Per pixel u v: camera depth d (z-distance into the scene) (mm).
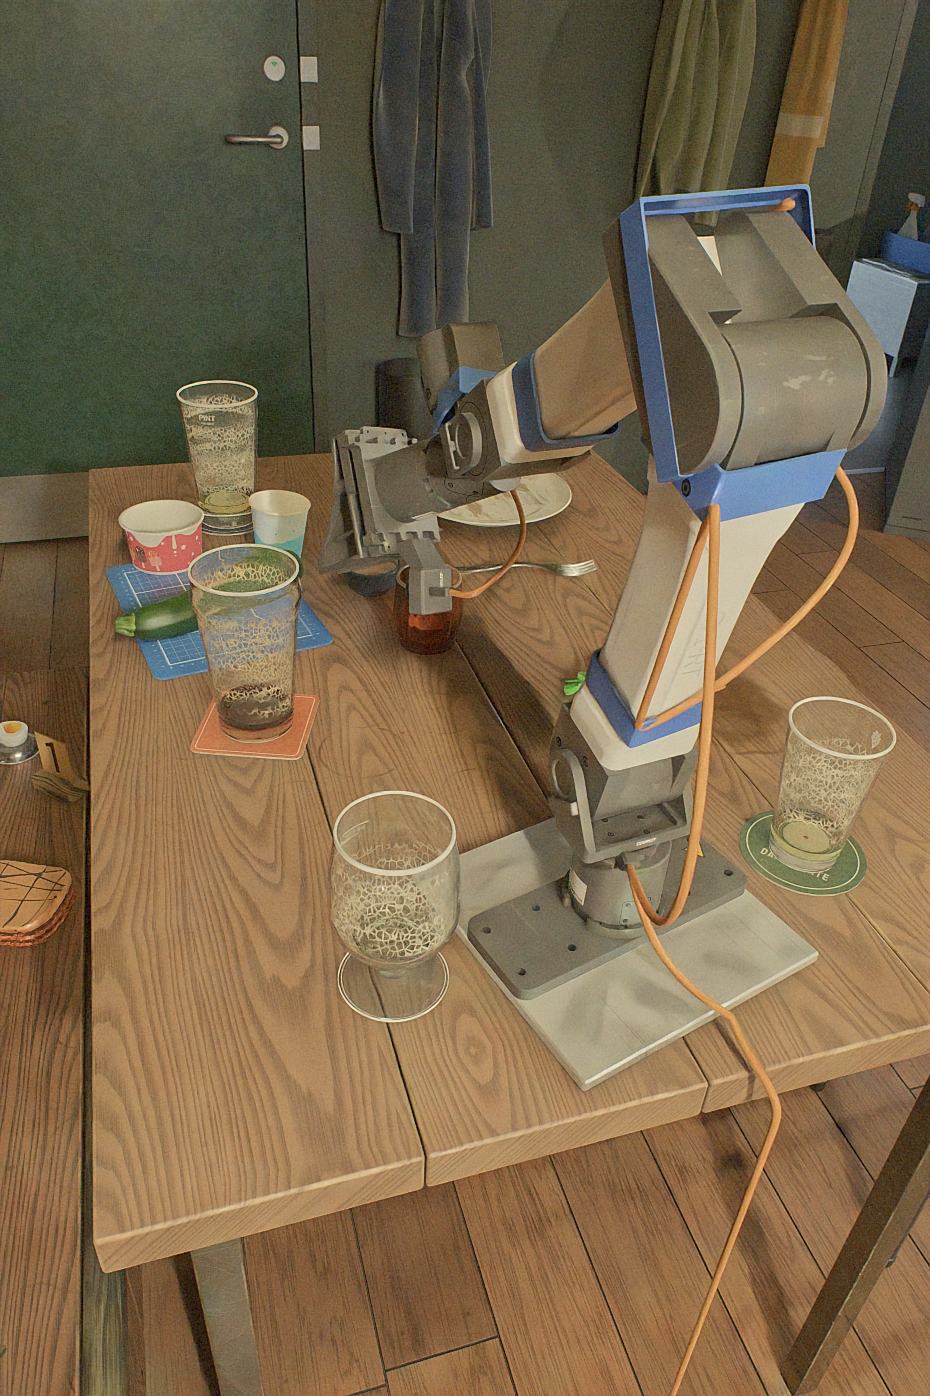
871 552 2968
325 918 691
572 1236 1268
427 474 751
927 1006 650
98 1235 508
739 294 482
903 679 2392
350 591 1077
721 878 711
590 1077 585
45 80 2214
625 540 1211
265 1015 623
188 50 2258
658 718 562
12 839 1171
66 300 2468
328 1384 1120
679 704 562
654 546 514
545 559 1160
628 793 616
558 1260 1242
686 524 476
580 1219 1286
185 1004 627
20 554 2731
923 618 2645
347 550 834
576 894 666
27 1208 818
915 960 682
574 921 672
